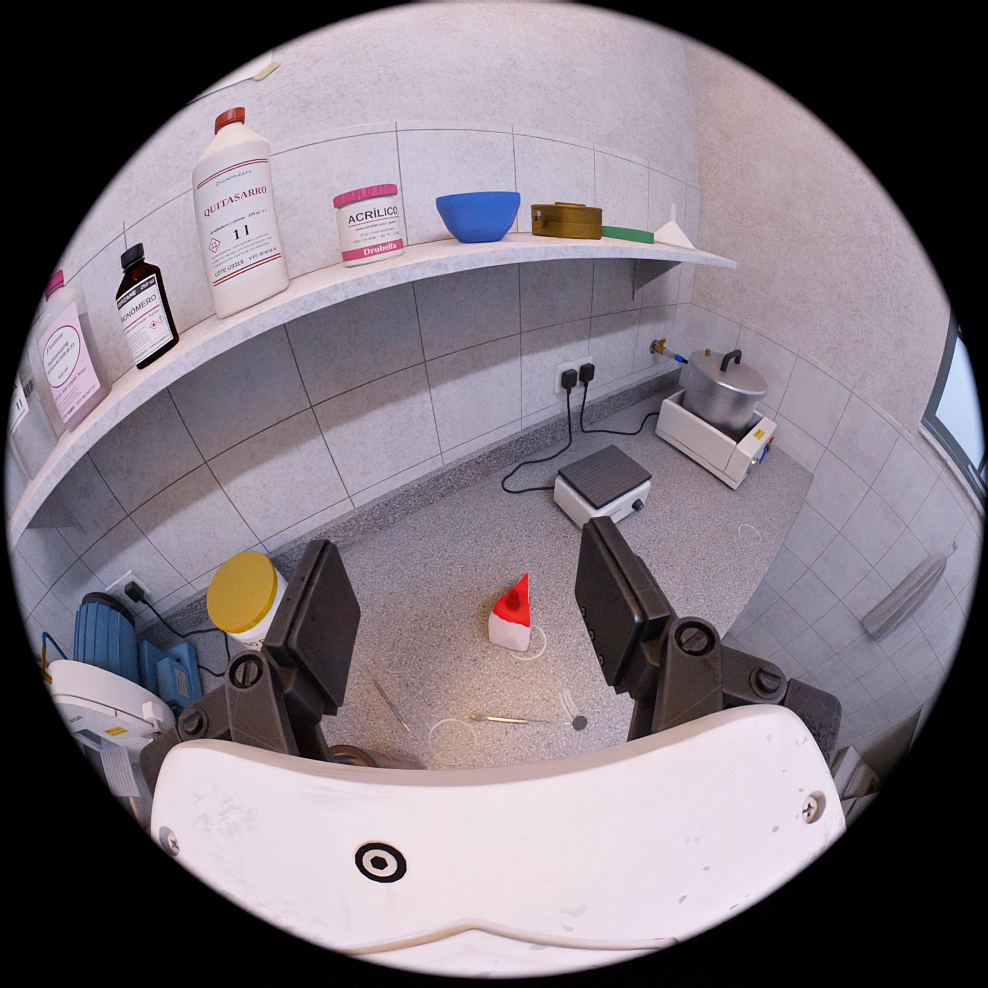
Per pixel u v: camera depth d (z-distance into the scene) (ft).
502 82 0.854
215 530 1.544
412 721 1.392
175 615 1.494
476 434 2.362
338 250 1.184
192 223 0.662
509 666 1.598
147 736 0.585
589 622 0.305
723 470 2.336
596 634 0.285
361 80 0.583
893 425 1.381
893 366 1.197
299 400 1.512
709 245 2.328
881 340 1.221
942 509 0.907
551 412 2.676
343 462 1.877
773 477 2.414
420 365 1.814
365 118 0.779
